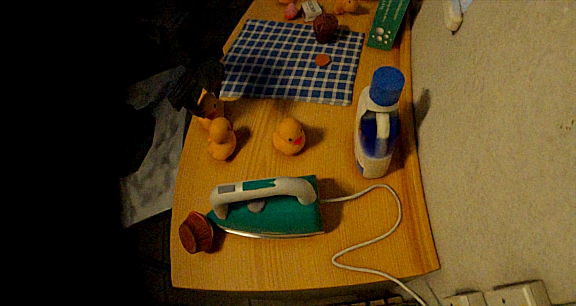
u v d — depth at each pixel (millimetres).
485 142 317
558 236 228
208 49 154
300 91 428
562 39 226
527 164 259
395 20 588
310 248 334
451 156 392
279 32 413
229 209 197
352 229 412
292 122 334
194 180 170
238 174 264
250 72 329
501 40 299
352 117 513
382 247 439
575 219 214
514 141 275
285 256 290
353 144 473
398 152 563
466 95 360
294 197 302
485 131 318
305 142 406
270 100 364
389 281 458
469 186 347
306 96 437
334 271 348
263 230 253
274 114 365
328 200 373
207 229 158
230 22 728
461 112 369
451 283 410
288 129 325
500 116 294
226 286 167
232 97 282
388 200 495
